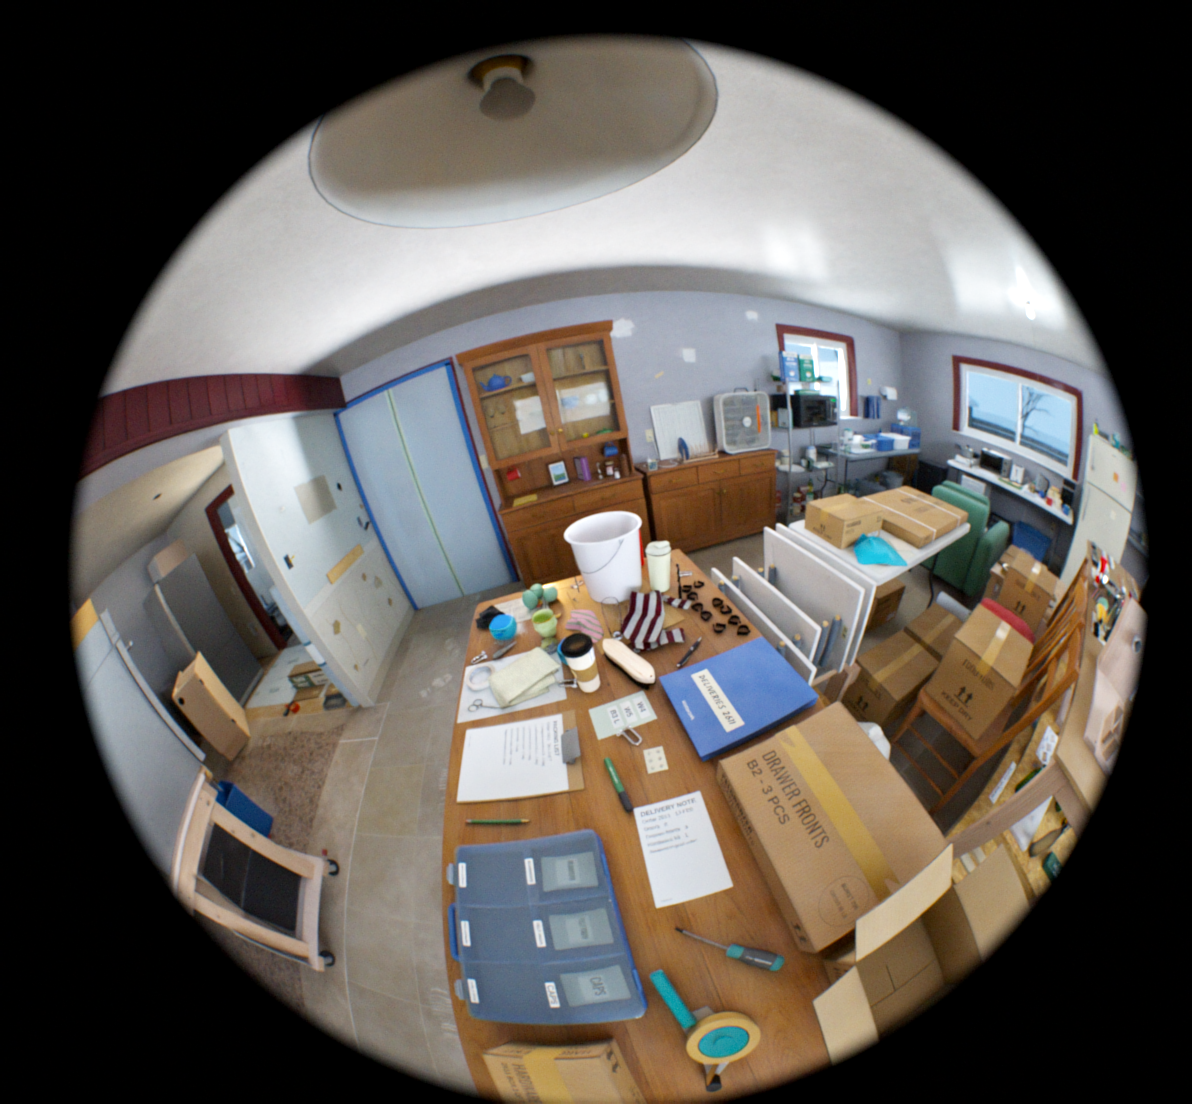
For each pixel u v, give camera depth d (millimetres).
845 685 1092
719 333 2341
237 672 1882
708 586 1150
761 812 406
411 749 1518
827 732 492
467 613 2742
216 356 430
